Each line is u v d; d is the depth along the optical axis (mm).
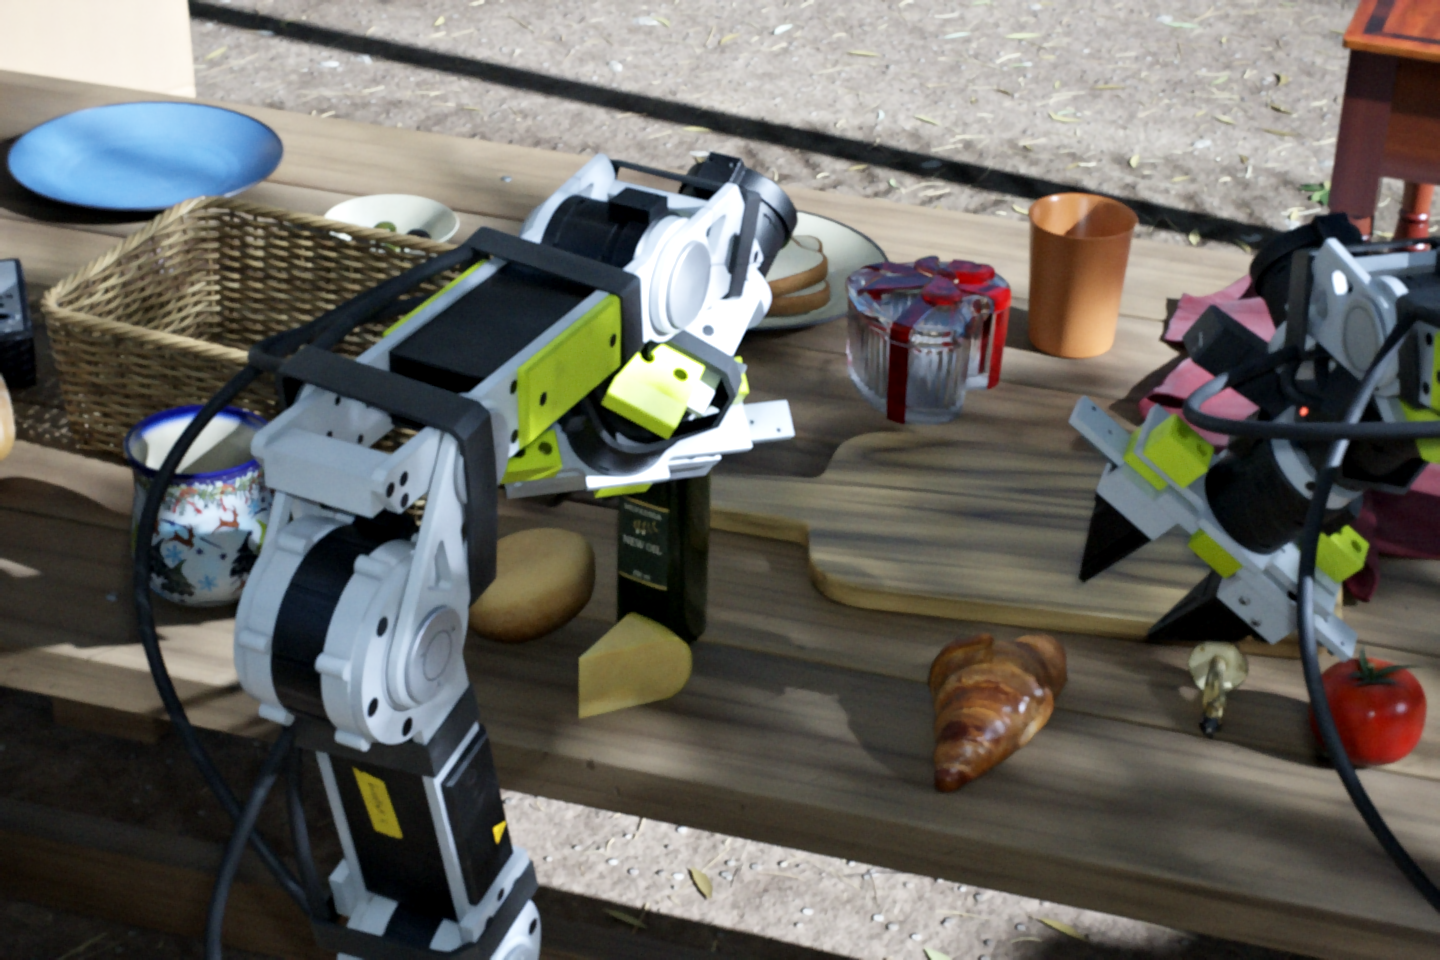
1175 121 4501
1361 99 2771
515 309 1266
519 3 4863
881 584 1777
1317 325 1438
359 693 1165
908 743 1660
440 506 1170
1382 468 1465
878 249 2197
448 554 1187
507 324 1254
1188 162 4360
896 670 1726
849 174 4278
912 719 1681
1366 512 1863
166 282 2010
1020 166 4323
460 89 4523
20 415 1969
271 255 2030
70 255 2193
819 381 2050
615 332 1282
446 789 1249
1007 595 1771
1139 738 1672
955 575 1789
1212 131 4469
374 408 1231
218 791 1330
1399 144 2781
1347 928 1541
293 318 2041
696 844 2828
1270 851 1580
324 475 1150
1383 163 2795
